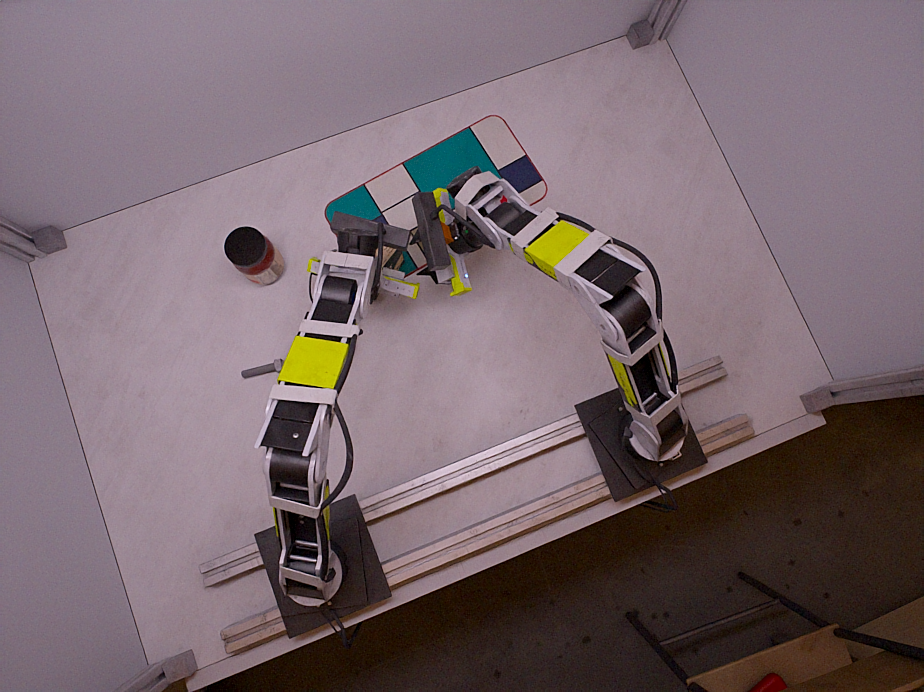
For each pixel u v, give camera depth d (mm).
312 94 1075
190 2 796
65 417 1092
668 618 1868
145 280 1163
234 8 832
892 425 1989
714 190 1232
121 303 1154
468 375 1154
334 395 711
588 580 1878
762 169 1148
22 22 729
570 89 1258
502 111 1245
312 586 893
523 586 1869
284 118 1110
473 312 1174
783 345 1184
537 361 1162
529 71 1262
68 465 1048
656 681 1837
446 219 1042
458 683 1817
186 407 1127
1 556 823
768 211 1177
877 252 958
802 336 1188
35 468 960
